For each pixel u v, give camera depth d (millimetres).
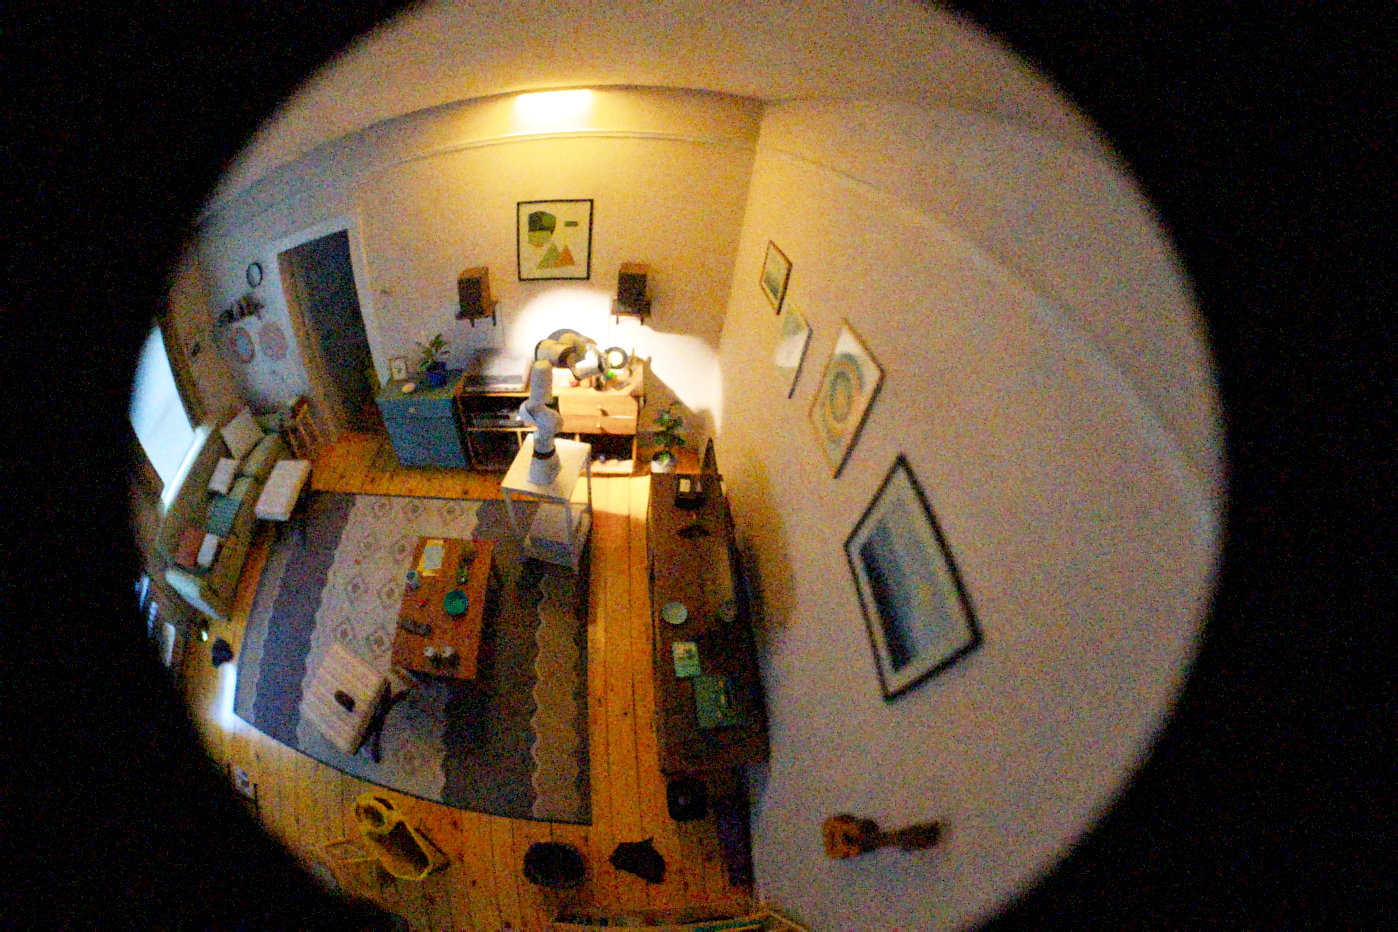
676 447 3705
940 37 194
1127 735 223
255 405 2748
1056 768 343
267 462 2515
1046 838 267
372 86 489
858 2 189
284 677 1756
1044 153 347
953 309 746
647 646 2521
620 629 2576
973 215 610
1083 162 267
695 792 1875
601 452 3417
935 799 619
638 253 2476
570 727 2100
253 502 2324
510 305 2641
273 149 591
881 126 829
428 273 2348
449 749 1849
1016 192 466
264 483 2497
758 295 2120
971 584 701
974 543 707
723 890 1465
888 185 888
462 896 1169
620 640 2526
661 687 1844
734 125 1857
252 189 1259
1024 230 484
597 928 986
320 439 3116
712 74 1056
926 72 360
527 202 2112
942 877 456
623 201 2205
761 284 2027
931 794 639
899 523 966
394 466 3191
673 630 2036
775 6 278
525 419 2100
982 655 630
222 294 1778
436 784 1670
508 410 2864
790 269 1662
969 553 719
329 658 1673
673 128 1865
